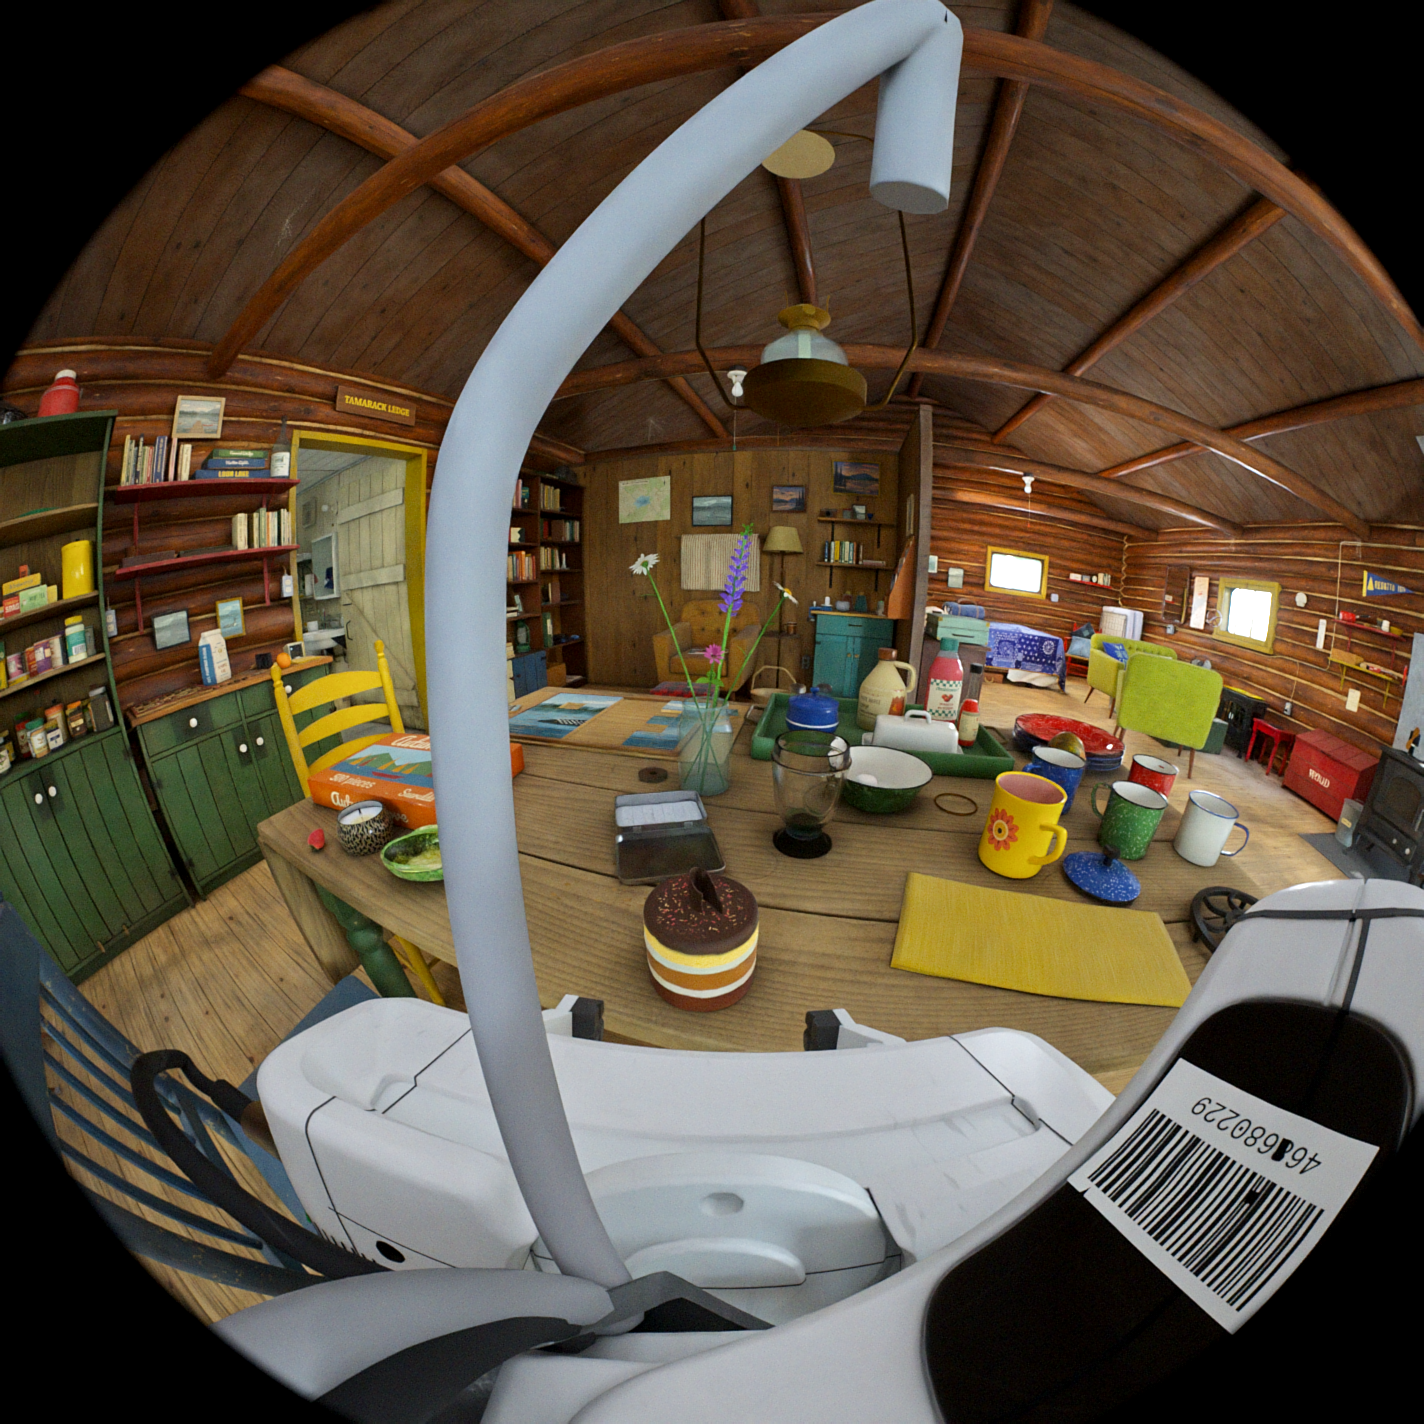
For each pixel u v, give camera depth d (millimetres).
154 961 565
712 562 3631
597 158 925
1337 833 1073
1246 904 286
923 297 2817
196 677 1121
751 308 2645
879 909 403
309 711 1529
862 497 3274
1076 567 5362
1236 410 1462
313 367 1279
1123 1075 621
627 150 923
